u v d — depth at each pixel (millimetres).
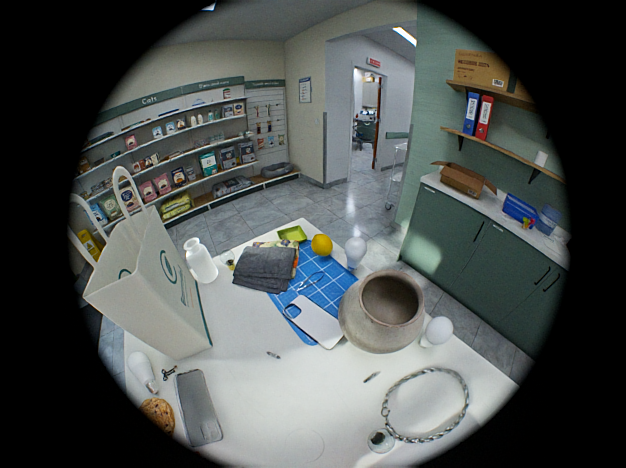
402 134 3632
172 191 2051
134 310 174
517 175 841
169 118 1737
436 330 263
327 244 517
